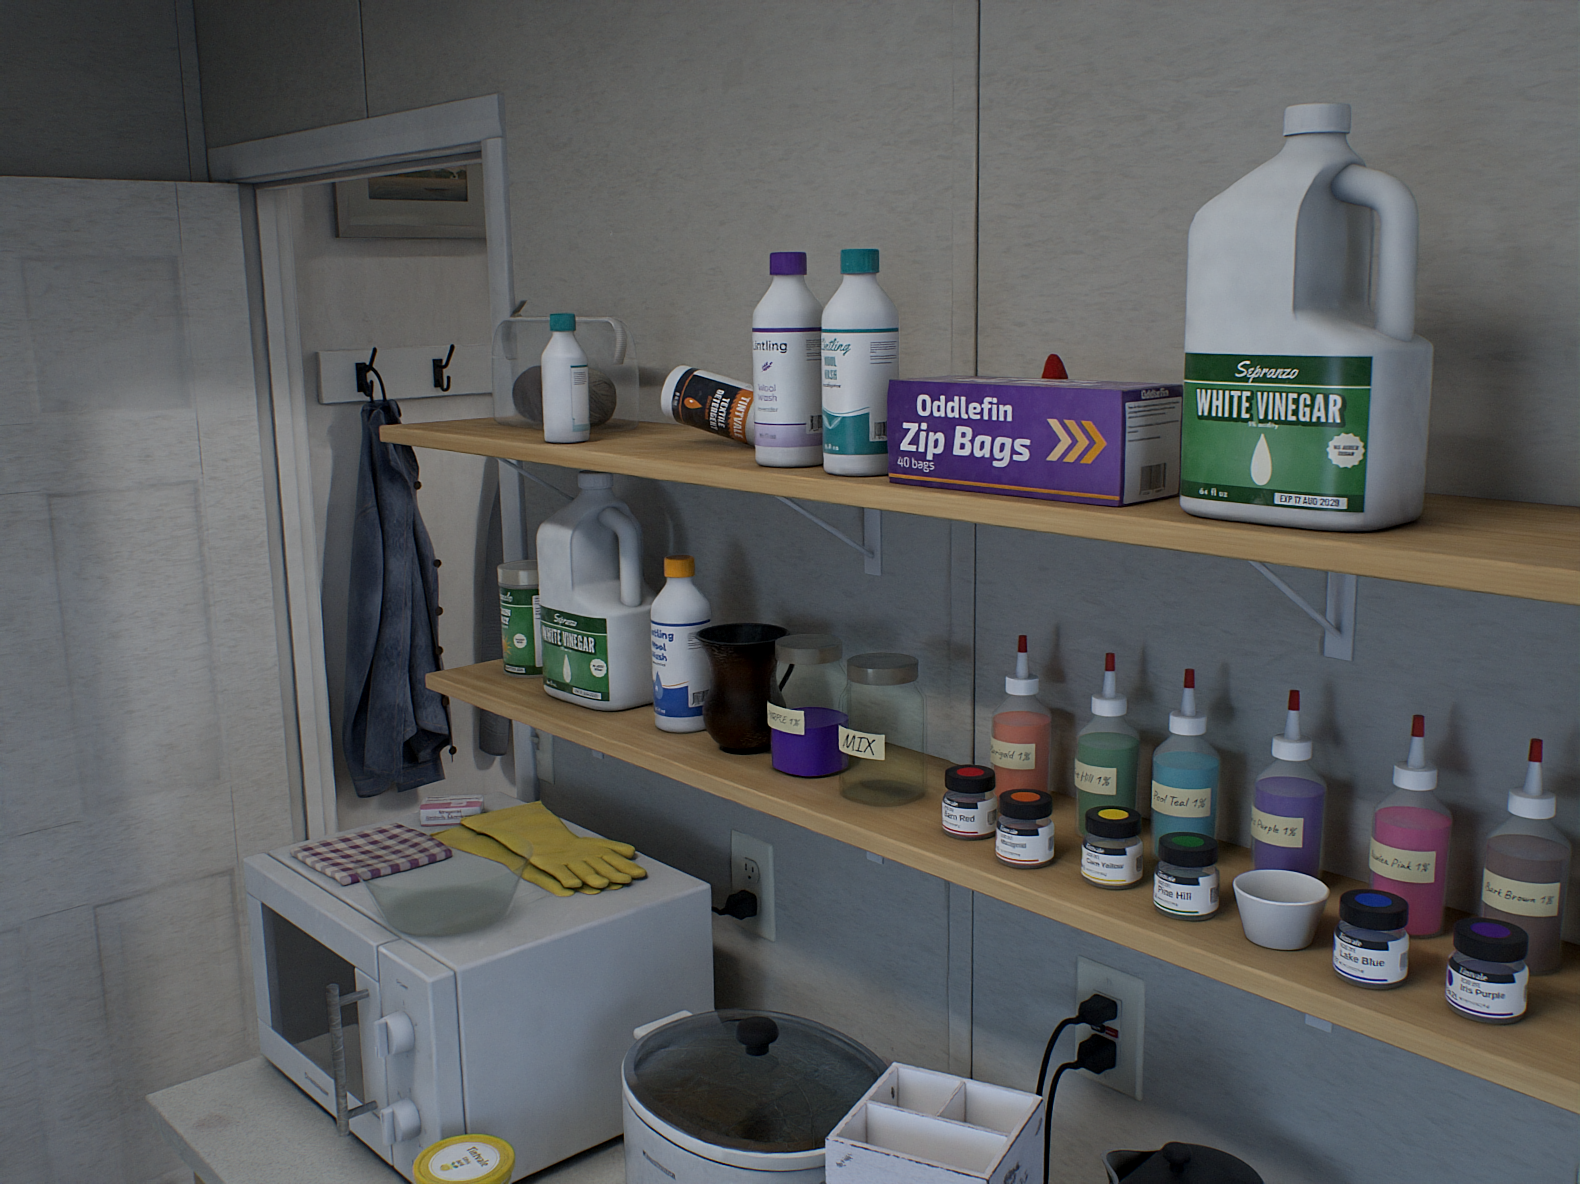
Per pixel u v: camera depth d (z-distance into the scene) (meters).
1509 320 1.111
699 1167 1.415
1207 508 1.056
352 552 3.026
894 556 1.618
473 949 1.593
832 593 1.699
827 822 1.435
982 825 1.364
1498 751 1.163
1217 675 1.340
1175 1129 1.446
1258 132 1.238
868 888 1.724
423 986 1.540
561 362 1.626
